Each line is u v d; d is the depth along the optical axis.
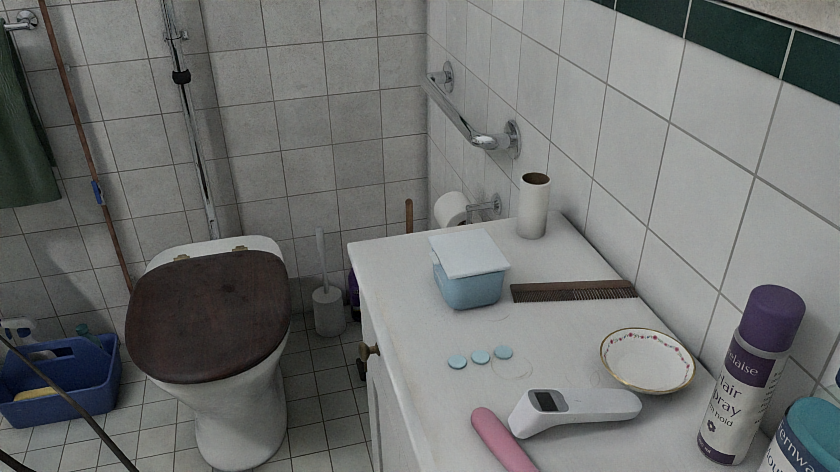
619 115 0.845
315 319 1.985
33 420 1.665
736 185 0.648
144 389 1.803
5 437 1.649
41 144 1.535
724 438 0.599
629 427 0.663
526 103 1.138
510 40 1.162
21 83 1.452
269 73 1.653
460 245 0.854
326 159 1.828
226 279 1.484
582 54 0.915
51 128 1.574
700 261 0.725
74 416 1.697
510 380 0.726
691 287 0.749
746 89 0.612
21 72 1.437
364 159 1.861
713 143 0.672
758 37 0.580
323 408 1.737
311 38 1.634
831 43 0.504
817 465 0.467
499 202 1.345
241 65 1.623
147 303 1.411
